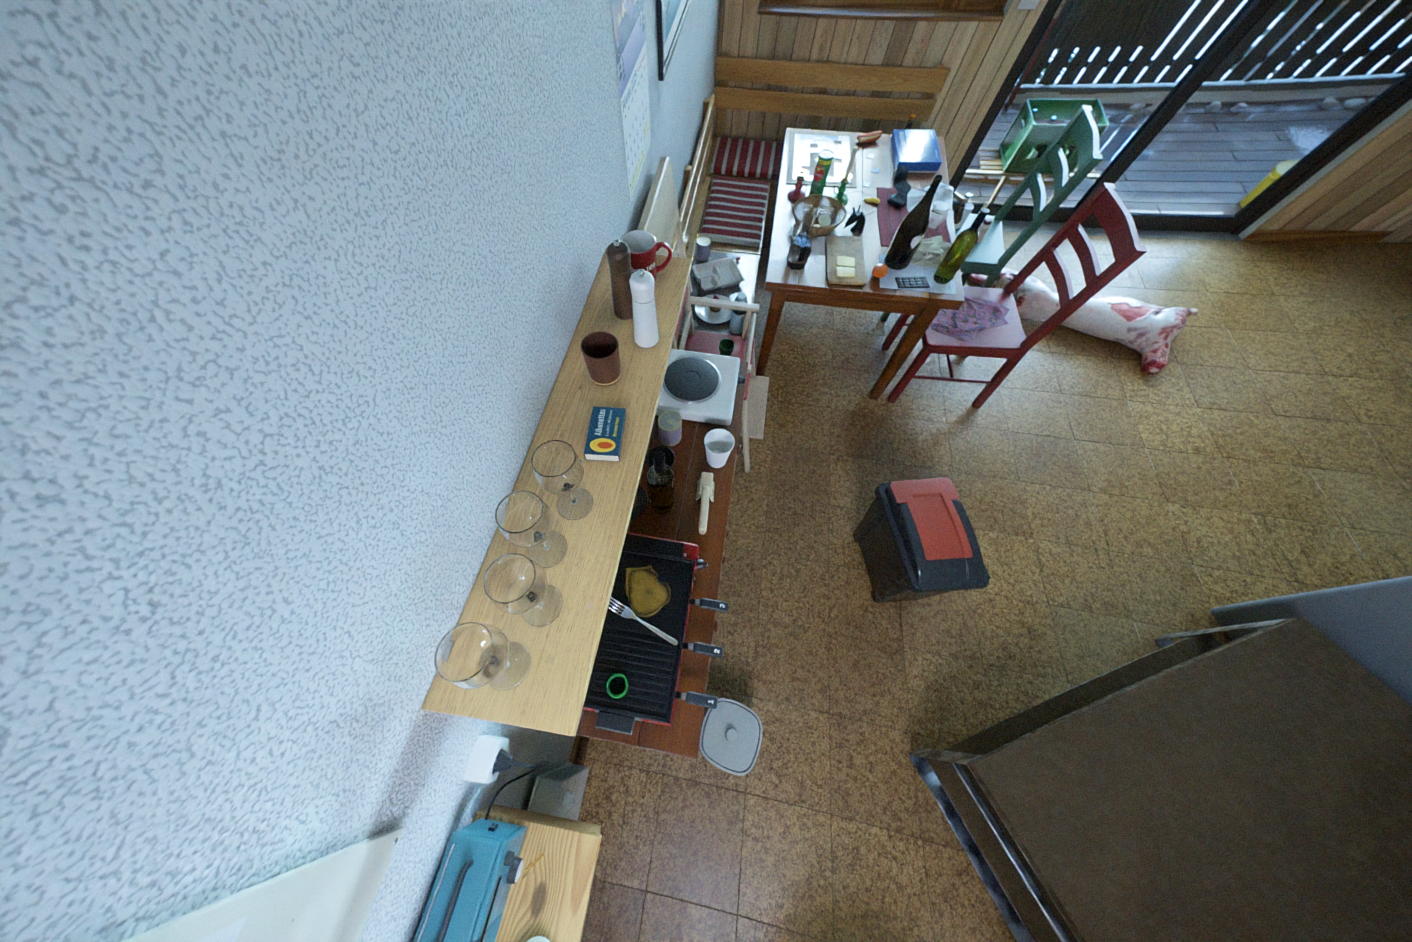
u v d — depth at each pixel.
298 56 0.387
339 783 0.555
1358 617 1.709
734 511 2.287
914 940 1.583
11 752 0.299
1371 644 1.695
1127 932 1.278
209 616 0.379
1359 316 2.895
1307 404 2.606
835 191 2.318
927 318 2.098
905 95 2.785
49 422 0.284
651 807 1.724
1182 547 2.223
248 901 0.463
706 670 1.161
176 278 0.326
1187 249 3.204
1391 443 2.494
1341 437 2.510
